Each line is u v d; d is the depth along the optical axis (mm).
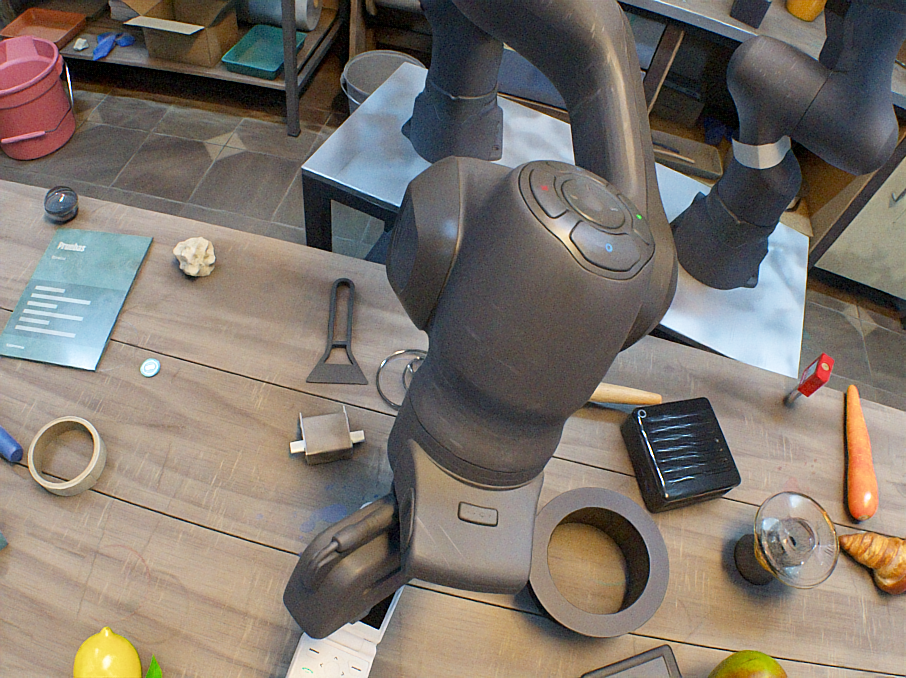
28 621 541
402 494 327
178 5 1896
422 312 323
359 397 724
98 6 1983
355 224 1868
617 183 386
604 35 381
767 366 929
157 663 535
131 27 1973
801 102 713
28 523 589
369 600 369
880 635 653
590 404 763
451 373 292
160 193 1836
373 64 1982
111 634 501
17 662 519
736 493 727
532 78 1601
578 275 245
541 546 596
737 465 747
